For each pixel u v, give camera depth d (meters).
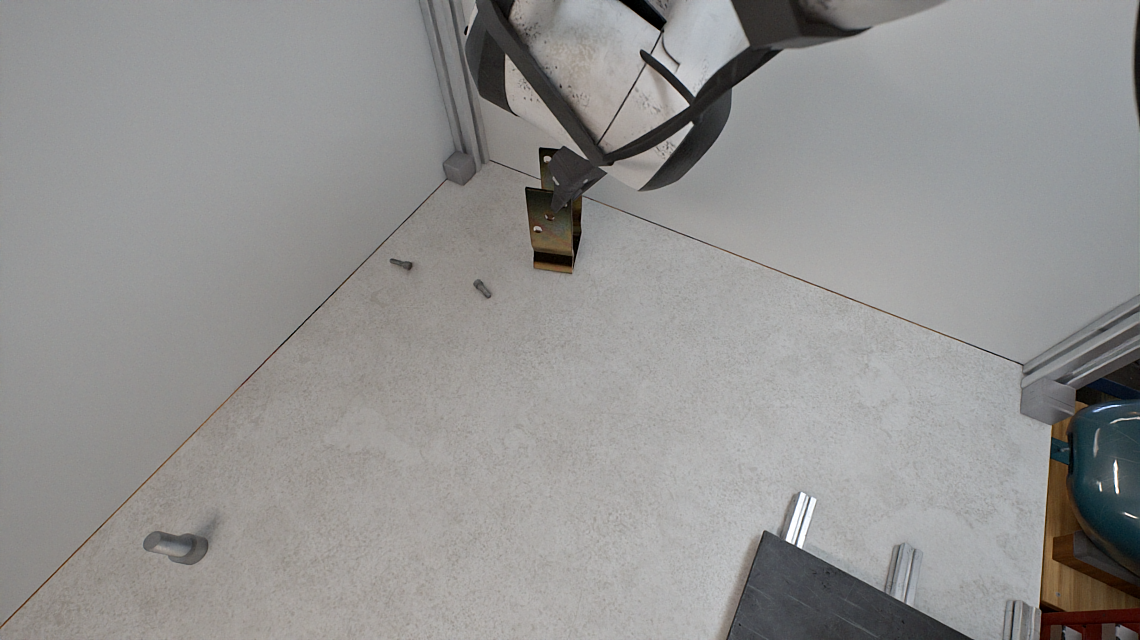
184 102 0.467
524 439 0.620
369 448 0.616
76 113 0.403
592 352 0.684
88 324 0.474
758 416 0.632
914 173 0.549
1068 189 0.489
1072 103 0.438
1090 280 0.543
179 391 0.588
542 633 0.512
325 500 0.584
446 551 0.554
